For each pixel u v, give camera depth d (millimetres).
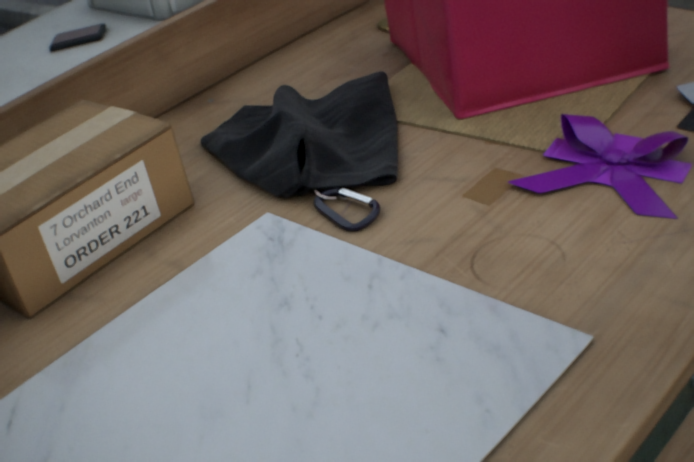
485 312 734
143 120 917
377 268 807
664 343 674
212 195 967
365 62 1190
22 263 810
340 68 1187
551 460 601
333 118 1037
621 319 704
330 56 1226
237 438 662
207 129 1102
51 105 1034
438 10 962
